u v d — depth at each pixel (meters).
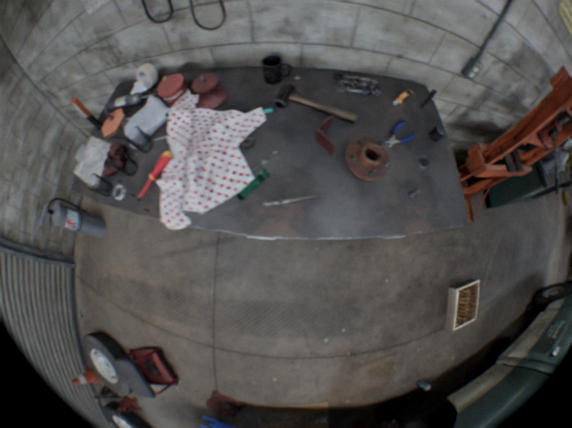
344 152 0.622
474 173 0.793
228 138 0.619
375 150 0.539
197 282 1.123
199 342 0.884
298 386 0.742
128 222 1.268
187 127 0.634
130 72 0.769
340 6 0.548
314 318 1.046
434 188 0.567
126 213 1.303
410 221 0.518
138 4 0.449
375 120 0.687
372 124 0.678
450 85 0.786
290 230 0.509
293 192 0.559
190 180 0.506
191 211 0.519
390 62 0.748
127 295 0.958
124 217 1.283
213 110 0.681
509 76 0.583
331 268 1.220
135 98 0.672
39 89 0.634
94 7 0.358
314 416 0.541
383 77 0.808
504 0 0.274
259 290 1.136
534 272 0.855
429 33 0.568
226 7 0.553
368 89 0.740
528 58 0.419
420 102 0.750
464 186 1.494
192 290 1.089
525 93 0.620
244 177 0.567
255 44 0.717
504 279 0.969
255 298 1.106
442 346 0.789
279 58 0.700
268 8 0.569
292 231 0.508
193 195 0.497
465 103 0.875
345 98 0.731
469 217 1.345
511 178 1.045
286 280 1.178
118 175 0.554
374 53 0.719
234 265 1.209
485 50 0.506
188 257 1.205
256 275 1.186
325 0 0.535
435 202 0.544
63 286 0.634
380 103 0.729
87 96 0.859
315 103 0.671
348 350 0.906
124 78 0.798
